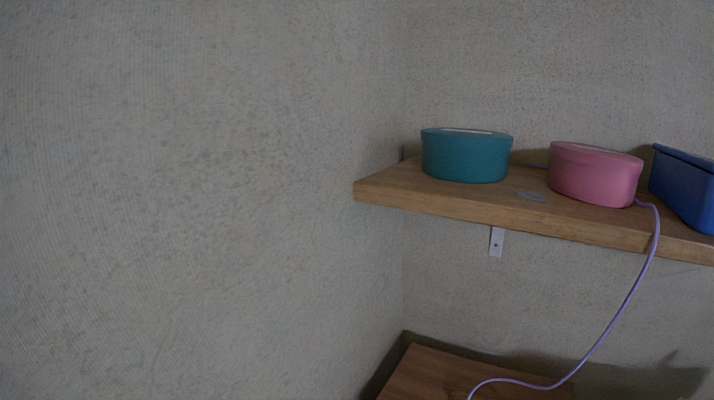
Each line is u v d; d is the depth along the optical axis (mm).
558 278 356
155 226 107
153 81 89
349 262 305
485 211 193
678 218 170
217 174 142
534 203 192
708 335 256
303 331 242
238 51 132
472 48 301
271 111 171
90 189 68
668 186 194
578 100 271
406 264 460
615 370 357
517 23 266
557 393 335
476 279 414
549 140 303
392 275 429
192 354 130
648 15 189
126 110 79
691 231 145
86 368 56
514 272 383
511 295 397
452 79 326
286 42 165
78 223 63
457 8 287
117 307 83
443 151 233
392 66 312
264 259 189
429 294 463
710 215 130
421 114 360
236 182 157
